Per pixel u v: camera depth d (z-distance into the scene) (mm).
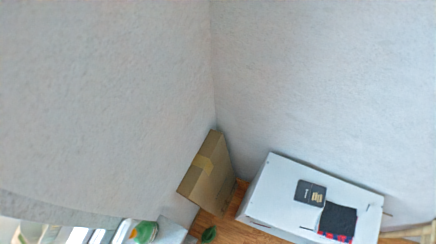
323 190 712
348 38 320
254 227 1350
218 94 689
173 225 602
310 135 637
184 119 538
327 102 483
